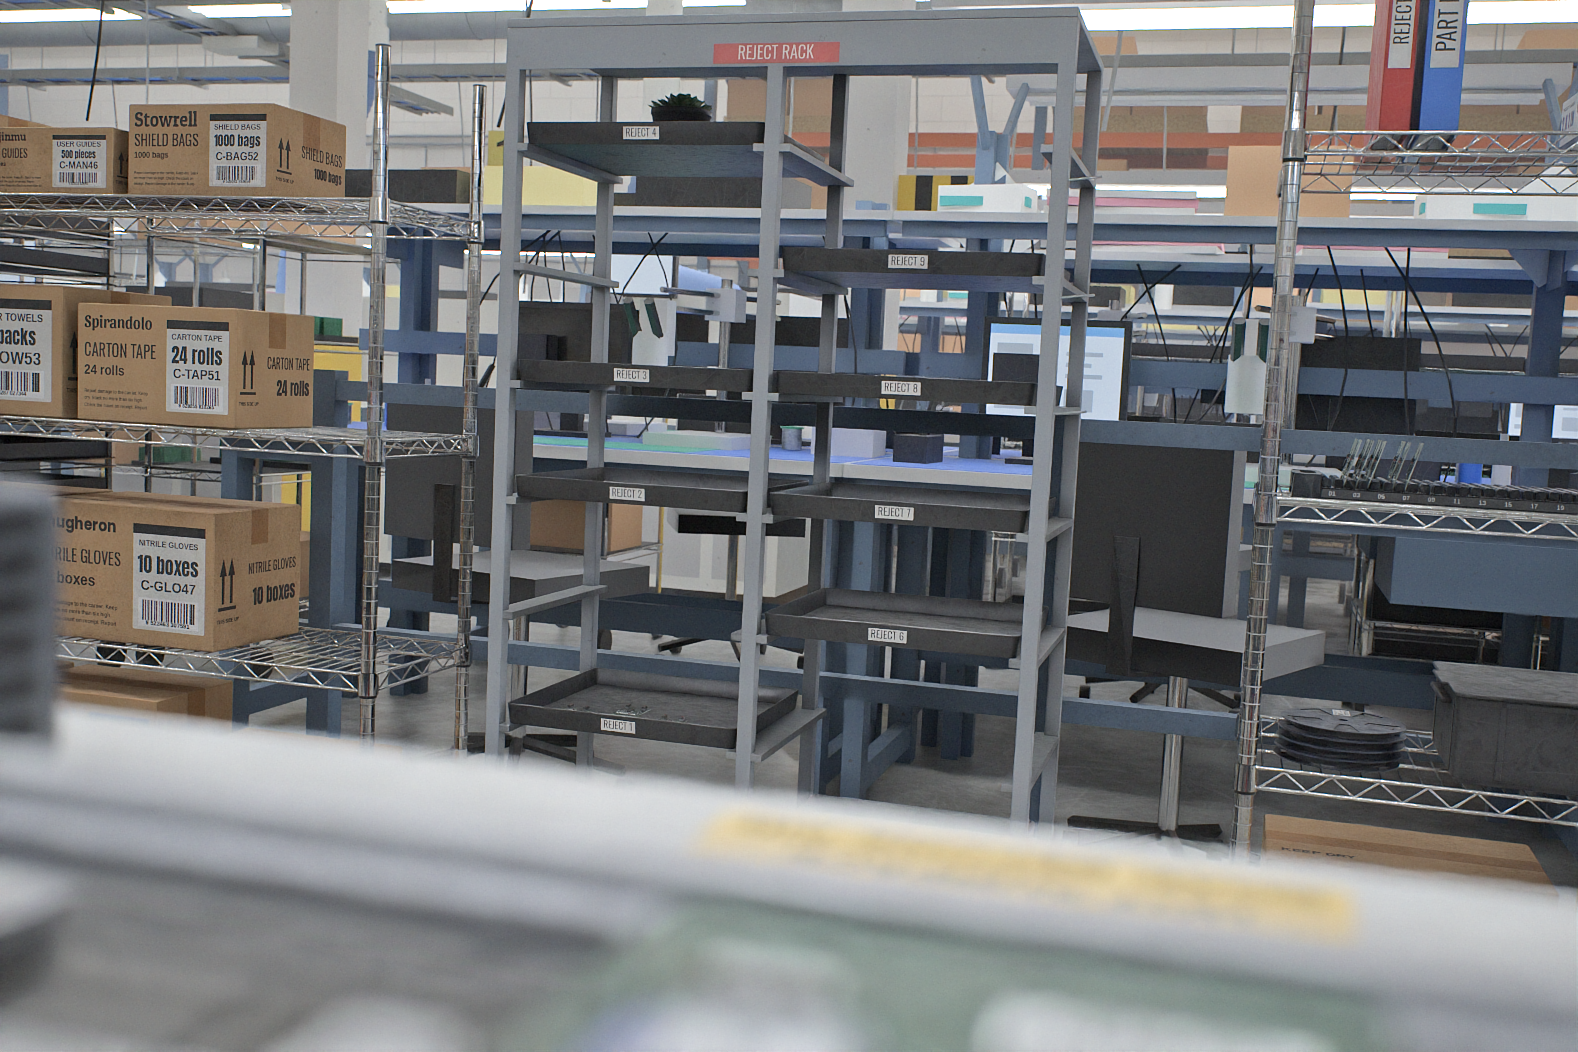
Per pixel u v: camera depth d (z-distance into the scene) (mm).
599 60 2440
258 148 2659
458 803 262
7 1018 160
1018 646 2345
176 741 295
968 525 2343
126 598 2809
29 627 263
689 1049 101
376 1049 100
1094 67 2563
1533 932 223
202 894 152
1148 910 135
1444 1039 120
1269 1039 115
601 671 2931
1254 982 126
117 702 2832
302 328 2876
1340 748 2243
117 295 2936
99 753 283
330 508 3149
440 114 13532
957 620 2678
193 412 2736
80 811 160
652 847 146
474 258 2896
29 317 2825
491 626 2569
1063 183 2252
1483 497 2143
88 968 174
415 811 154
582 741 2950
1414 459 2205
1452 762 2198
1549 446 2504
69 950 179
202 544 2753
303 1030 161
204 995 168
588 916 140
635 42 2421
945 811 2761
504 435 2536
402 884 145
